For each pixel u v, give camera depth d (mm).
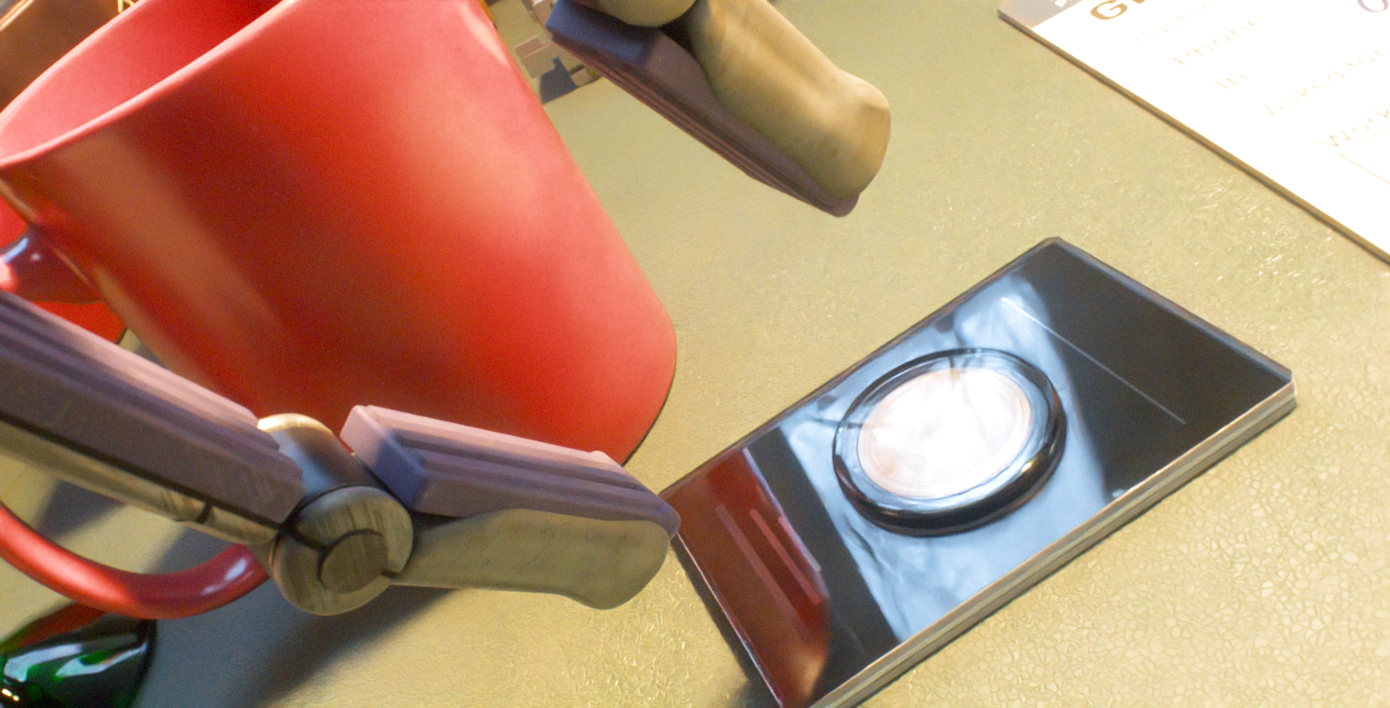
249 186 160
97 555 273
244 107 155
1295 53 209
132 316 179
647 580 126
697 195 273
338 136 162
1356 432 149
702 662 168
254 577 208
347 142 163
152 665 230
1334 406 153
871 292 216
